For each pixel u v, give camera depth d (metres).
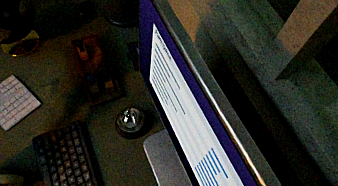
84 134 0.712
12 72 0.798
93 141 0.703
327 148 0.457
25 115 0.723
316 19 0.381
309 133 0.473
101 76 0.800
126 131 0.682
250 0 0.714
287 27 0.441
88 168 0.647
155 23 0.415
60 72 0.806
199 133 0.386
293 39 0.436
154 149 0.687
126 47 0.867
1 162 0.666
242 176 0.299
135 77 0.811
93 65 0.819
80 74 0.806
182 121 0.446
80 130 0.696
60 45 0.857
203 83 0.323
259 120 0.550
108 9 0.921
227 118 0.299
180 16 0.802
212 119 0.325
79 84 0.788
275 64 0.501
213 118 0.322
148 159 0.676
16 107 0.734
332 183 0.461
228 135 0.299
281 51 0.474
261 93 0.570
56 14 0.923
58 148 0.667
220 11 0.636
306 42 0.415
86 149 0.672
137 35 0.895
